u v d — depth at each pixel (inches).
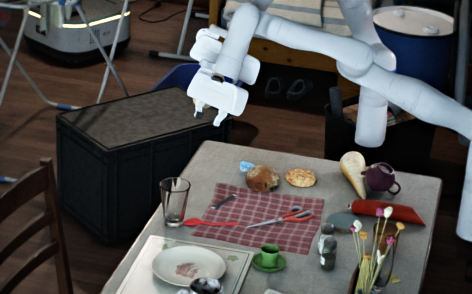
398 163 174.81
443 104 115.84
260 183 126.43
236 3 216.88
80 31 230.80
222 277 110.17
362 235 95.62
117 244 170.74
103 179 165.99
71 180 174.79
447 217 184.69
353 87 219.91
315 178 130.05
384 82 117.53
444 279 167.13
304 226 120.61
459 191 185.06
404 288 110.59
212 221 120.42
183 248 113.40
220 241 116.75
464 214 119.20
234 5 216.65
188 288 108.03
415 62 185.34
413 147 175.55
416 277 112.58
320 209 124.21
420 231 121.15
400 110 175.64
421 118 116.76
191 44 251.07
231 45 116.26
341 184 130.13
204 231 118.37
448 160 204.40
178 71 212.21
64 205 178.93
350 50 115.47
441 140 212.16
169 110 176.89
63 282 122.93
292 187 128.72
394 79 117.27
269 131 211.29
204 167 132.03
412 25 188.57
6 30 252.26
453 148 209.22
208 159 134.01
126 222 170.71
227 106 115.31
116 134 167.74
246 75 121.49
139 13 268.10
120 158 164.94
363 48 115.68
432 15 194.48
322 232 114.30
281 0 216.66
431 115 115.94
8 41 246.09
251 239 117.45
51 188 118.24
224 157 134.76
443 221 183.37
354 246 117.43
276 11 215.17
